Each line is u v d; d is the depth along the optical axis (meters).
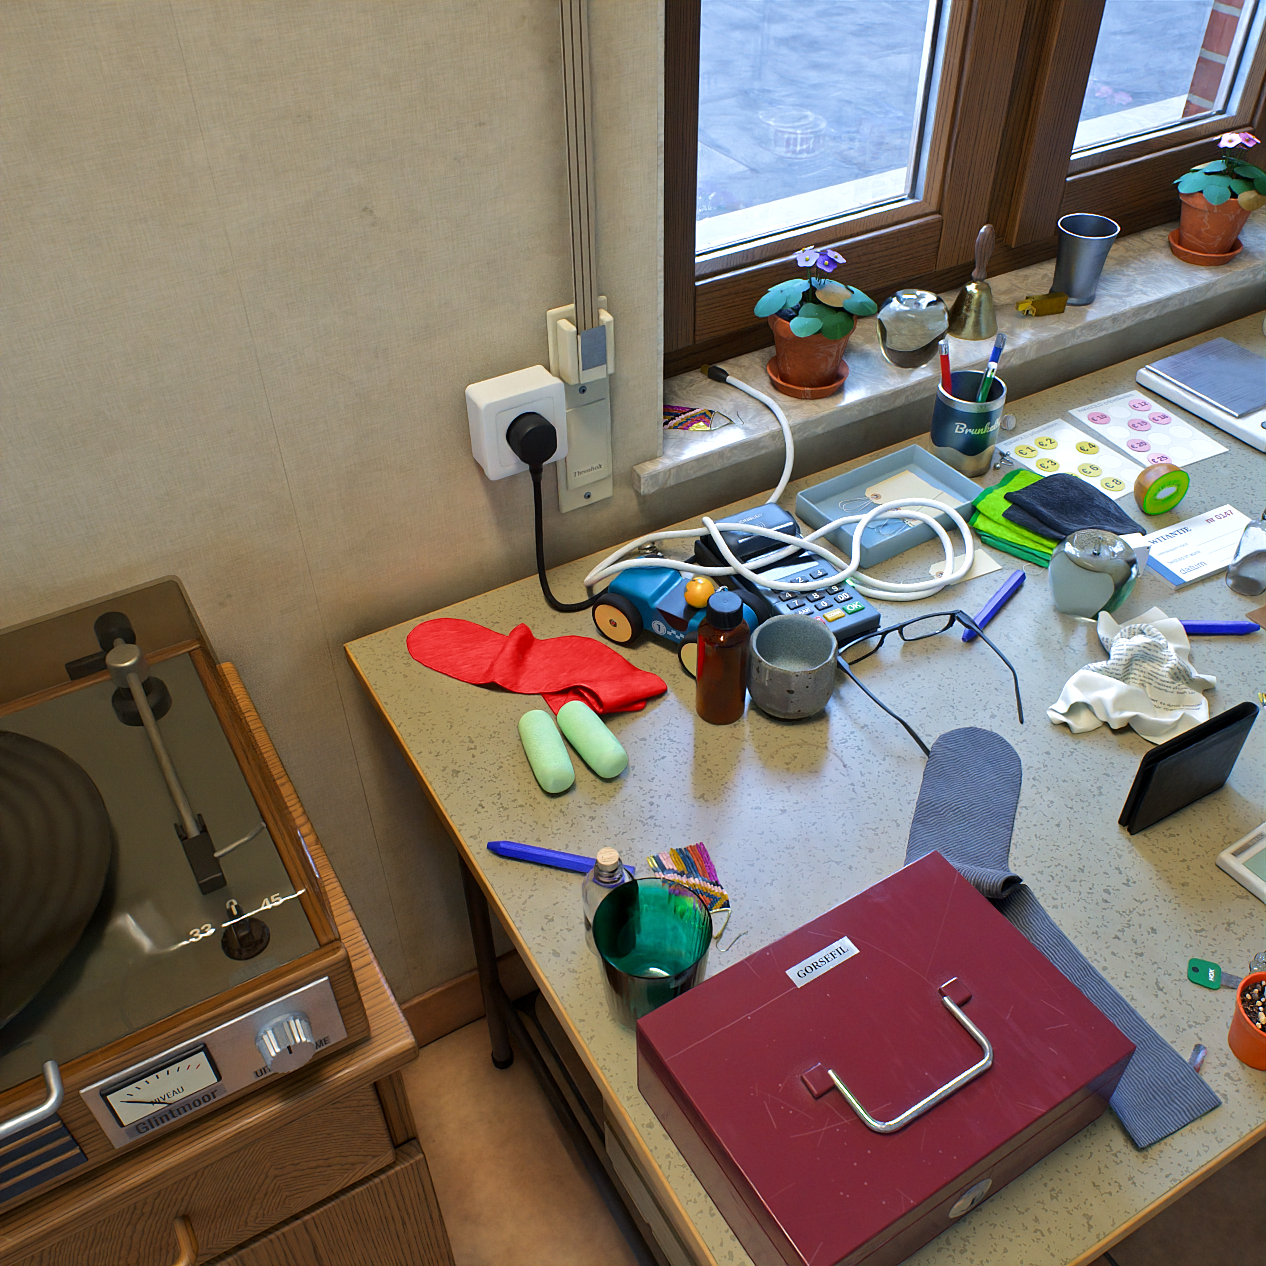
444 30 0.891
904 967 0.785
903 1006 0.764
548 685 1.102
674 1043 0.747
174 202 0.865
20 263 0.838
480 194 0.980
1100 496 1.272
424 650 1.143
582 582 1.218
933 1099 0.712
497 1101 1.602
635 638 1.129
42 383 0.893
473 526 1.178
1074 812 0.990
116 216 0.851
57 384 0.898
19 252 0.834
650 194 1.061
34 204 0.821
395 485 1.104
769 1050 0.743
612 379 1.159
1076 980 0.871
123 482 0.970
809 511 1.270
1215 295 1.548
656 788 1.016
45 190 0.819
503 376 1.091
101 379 0.913
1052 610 1.176
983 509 1.255
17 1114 0.680
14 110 0.783
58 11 0.764
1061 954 0.887
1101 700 1.053
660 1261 1.450
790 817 0.991
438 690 1.107
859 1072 0.732
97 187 0.834
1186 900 0.925
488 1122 1.581
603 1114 1.586
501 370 1.089
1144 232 1.632
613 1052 0.839
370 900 1.430
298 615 1.134
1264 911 0.917
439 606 1.216
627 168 1.034
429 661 1.132
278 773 0.994
